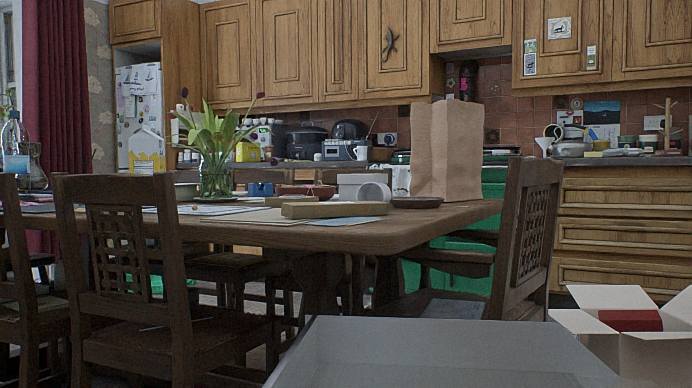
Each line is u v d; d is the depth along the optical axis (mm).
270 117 4677
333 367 1114
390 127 4167
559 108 3603
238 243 1194
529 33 3344
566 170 3057
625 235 2907
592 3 3176
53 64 3849
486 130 3831
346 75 3940
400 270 1951
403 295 1829
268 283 2209
